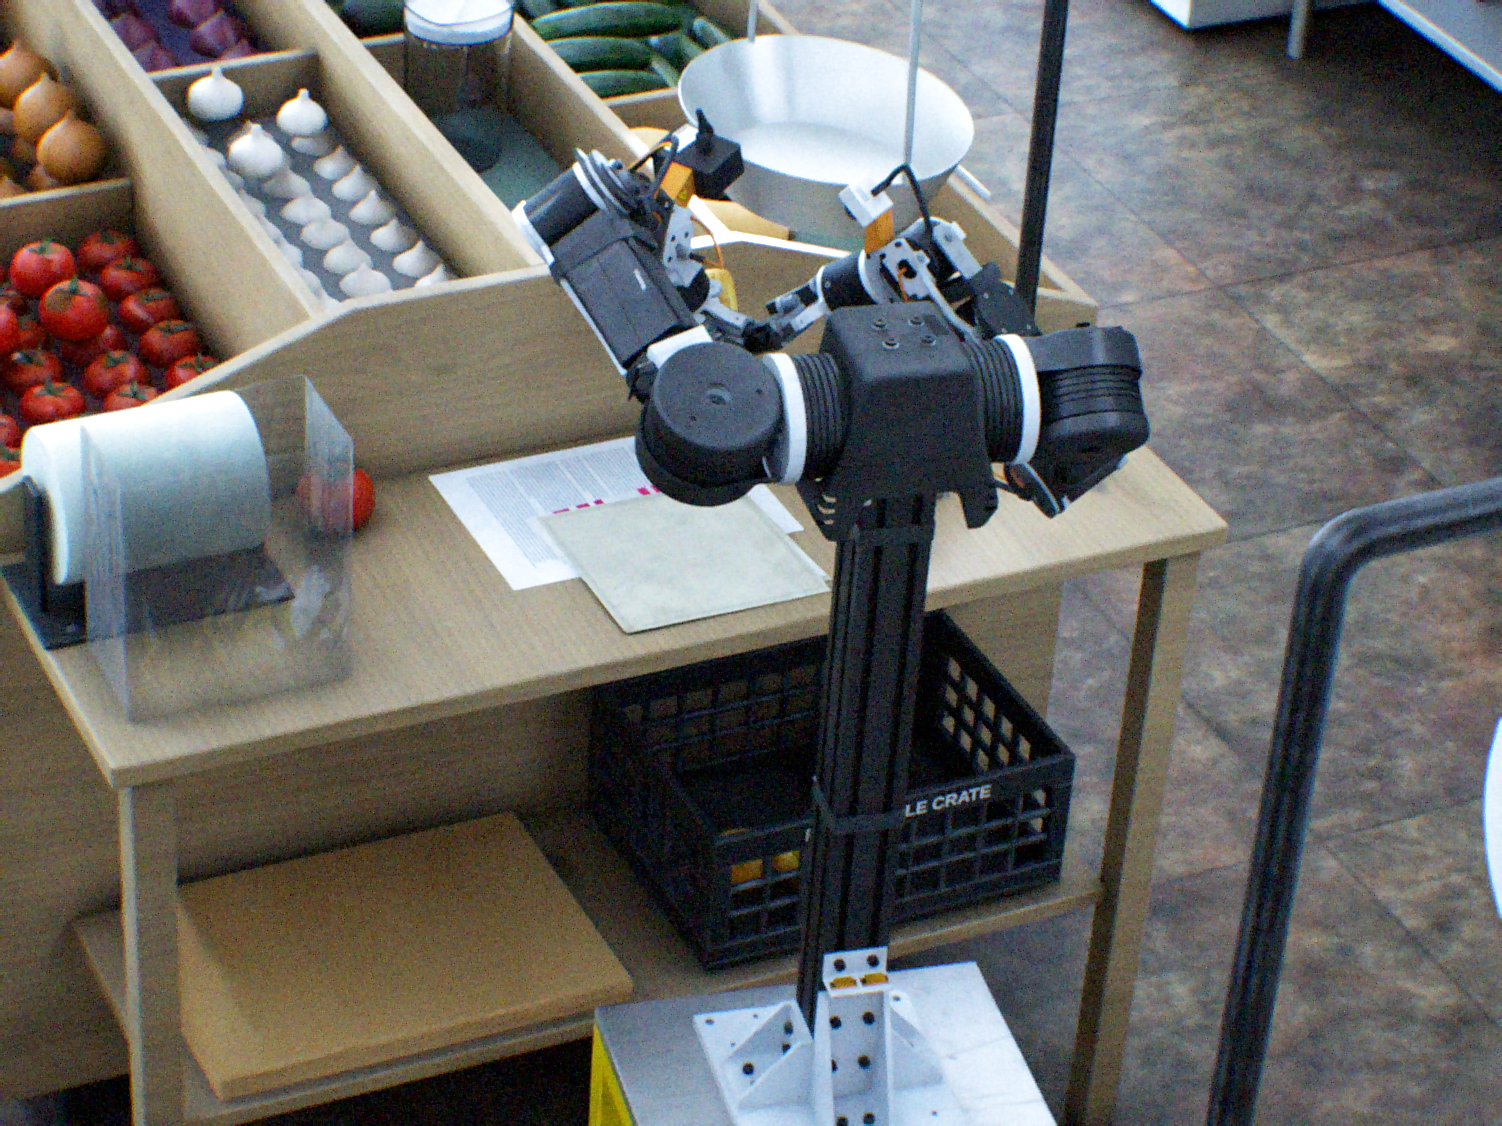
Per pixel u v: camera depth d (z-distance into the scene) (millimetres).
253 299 3809
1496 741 1933
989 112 6200
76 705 3376
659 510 3692
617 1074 3461
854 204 3323
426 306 3640
